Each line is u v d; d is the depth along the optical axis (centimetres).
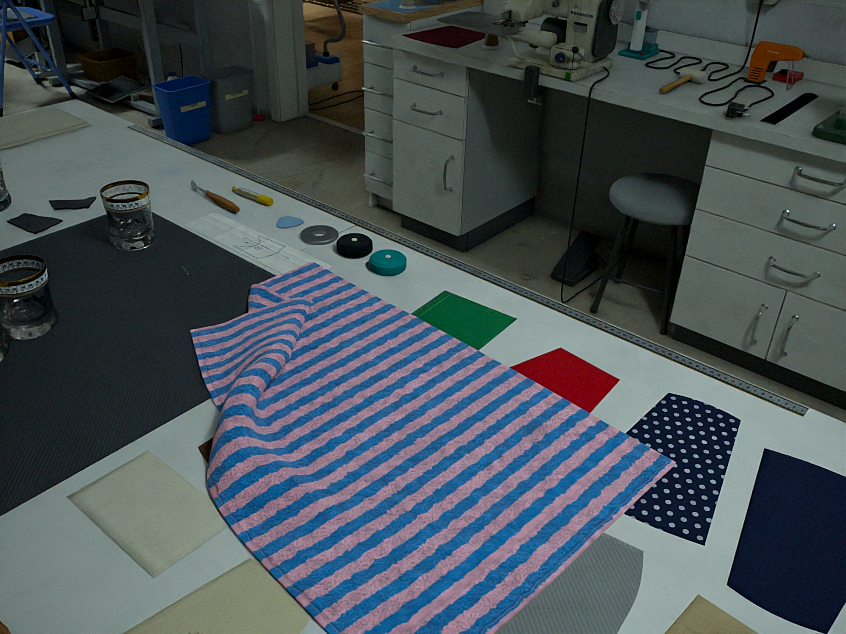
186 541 81.3
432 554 80.3
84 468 89.6
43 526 82.6
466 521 84.0
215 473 87.1
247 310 117.8
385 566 78.7
